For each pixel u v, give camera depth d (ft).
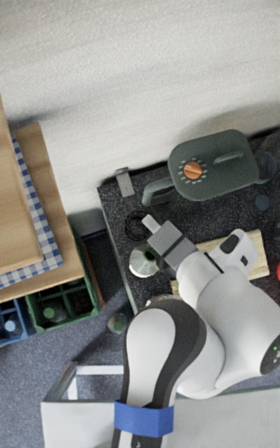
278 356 1.641
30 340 6.006
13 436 5.718
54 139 2.292
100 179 3.451
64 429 3.546
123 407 1.446
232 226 3.461
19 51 1.366
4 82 1.528
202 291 1.861
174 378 1.458
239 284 1.822
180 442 3.593
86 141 2.499
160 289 3.340
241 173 2.687
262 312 1.662
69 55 1.517
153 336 1.509
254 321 1.643
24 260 0.767
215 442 3.611
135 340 1.547
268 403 3.705
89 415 3.588
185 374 1.507
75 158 2.731
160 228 2.258
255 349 1.592
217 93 2.415
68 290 4.565
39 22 1.246
